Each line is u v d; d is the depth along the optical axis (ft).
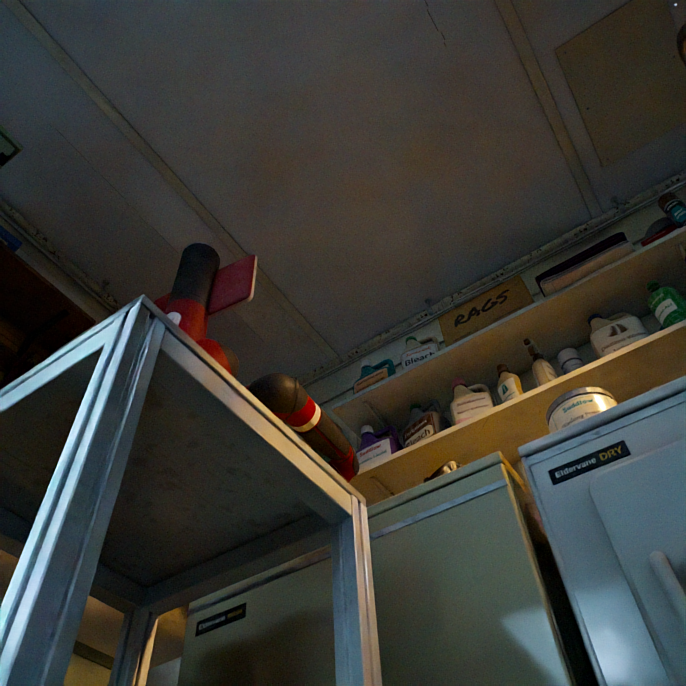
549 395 5.715
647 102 6.912
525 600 2.769
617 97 6.865
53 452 2.680
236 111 6.838
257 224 7.735
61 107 6.744
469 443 6.104
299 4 6.187
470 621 2.854
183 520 3.028
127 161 7.157
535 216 7.801
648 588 2.449
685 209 6.149
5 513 2.896
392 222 7.784
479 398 6.370
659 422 2.994
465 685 2.683
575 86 6.773
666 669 2.250
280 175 7.333
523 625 2.704
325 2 6.184
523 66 6.642
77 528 1.517
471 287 8.137
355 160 7.247
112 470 1.704
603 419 3.163
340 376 9.041
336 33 6.369
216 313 3.887
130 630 3.275
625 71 6.690
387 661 2.965
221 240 7.834
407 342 7.908
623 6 6.283
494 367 6.961
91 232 7.724
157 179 7.310
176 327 2.312
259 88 6.690
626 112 6.976
